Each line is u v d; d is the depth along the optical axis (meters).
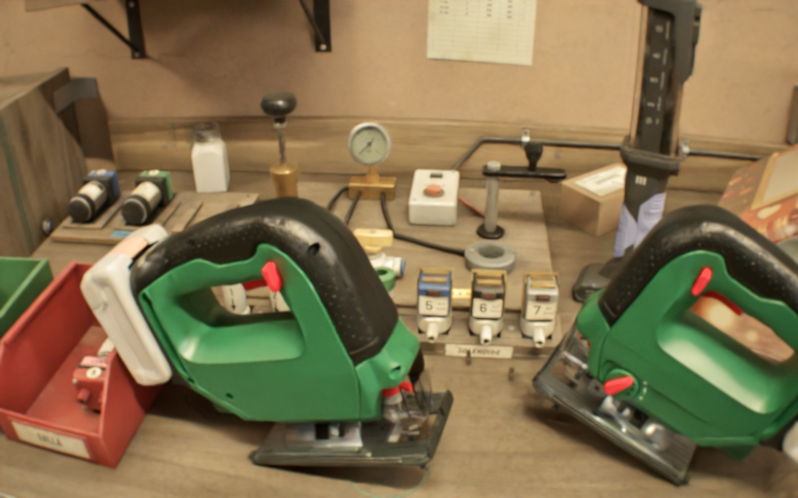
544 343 0.638
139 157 1.044
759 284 0.409
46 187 0.960
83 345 0.657
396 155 0.995
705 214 0.425
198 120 1.002
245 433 0.563
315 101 0.999
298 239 0.426
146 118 1.023
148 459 0.530
